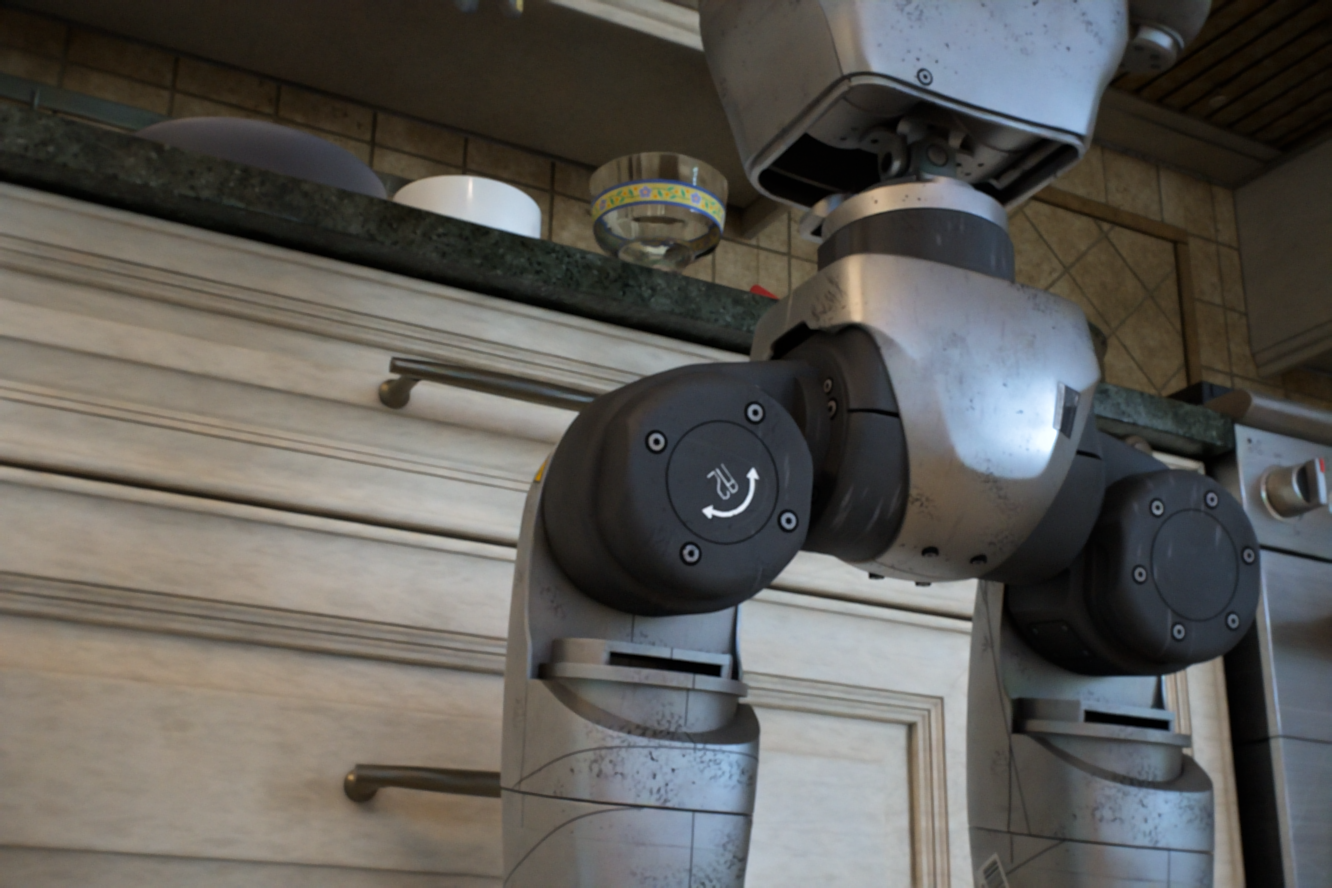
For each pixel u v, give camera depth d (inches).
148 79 61.79
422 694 34.31
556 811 23.52
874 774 38.85
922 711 40.19
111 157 33.02
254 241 35.20
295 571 33.61
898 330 25.41
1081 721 28.02
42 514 31.54
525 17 59.83
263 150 37.28
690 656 24.99
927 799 39.50
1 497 31.24
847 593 40.00
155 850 30.58
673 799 23.42
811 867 37.26
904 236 27.21
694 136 67.61
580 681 24.32
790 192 30.81
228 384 34.19
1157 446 46.69
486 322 37.60
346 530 34.20
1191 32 40.91
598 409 24.99
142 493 32.37
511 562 35.96
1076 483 26.61
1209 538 27.90
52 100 59.43
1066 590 27.79
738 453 24.16
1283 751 43.67
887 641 40.36
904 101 28.19
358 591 34.09
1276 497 46.47
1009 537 26.19
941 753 39.91
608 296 37.89
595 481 24.19
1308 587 46.10
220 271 34.74
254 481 33.74
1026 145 29.56
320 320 35.56
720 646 26.77
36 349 32.50
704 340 40.14
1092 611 27.71
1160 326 85.18
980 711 29.40
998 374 25.86
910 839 39.31
